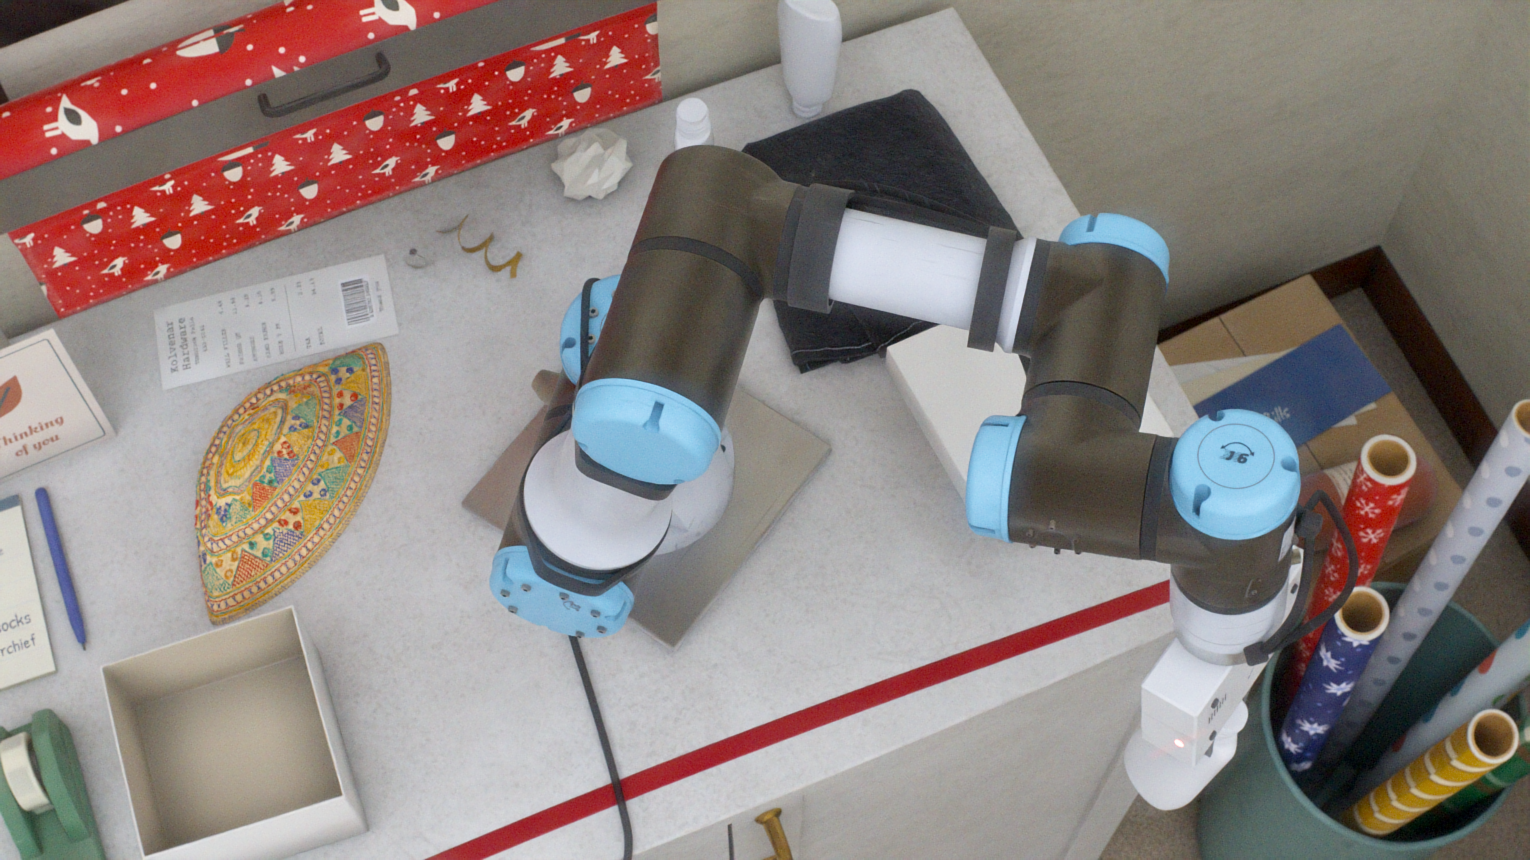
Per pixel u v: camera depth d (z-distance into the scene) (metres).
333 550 1.384
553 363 1.455
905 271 1.002
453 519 1.395
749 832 1.392
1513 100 2.064
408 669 1.341
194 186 1.241
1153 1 1.771
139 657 1.259
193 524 1.393
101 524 1.393
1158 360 1.454
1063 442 0.943
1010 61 1.763
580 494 1.088
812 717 1.323
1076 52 1.794
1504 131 2.104
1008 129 1.556
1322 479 2.072
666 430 0.949
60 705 1.326
